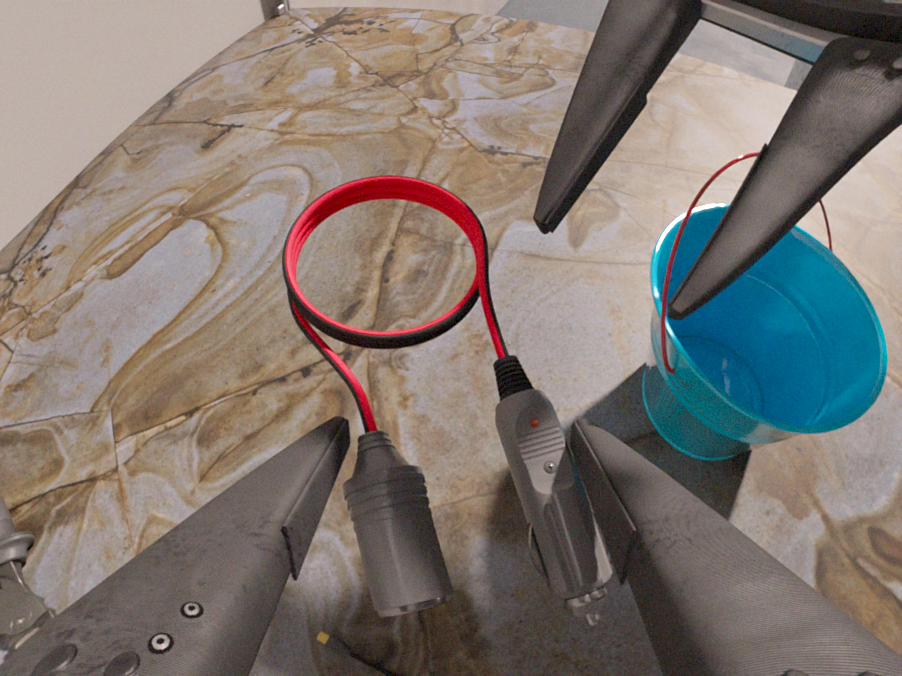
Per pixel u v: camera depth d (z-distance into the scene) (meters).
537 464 0.147
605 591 0.131
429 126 0.534
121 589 0.066
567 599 0.137
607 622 0.258
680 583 0.075
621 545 0.099
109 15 0.509
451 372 0.360
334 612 0.268
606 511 0.112
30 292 0.431
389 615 0.120
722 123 0.541
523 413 0.154
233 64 0.687
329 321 0.170
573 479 0.145
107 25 0.512
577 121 0.156
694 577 0.075
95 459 0.324
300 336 0.382
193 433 0.338
